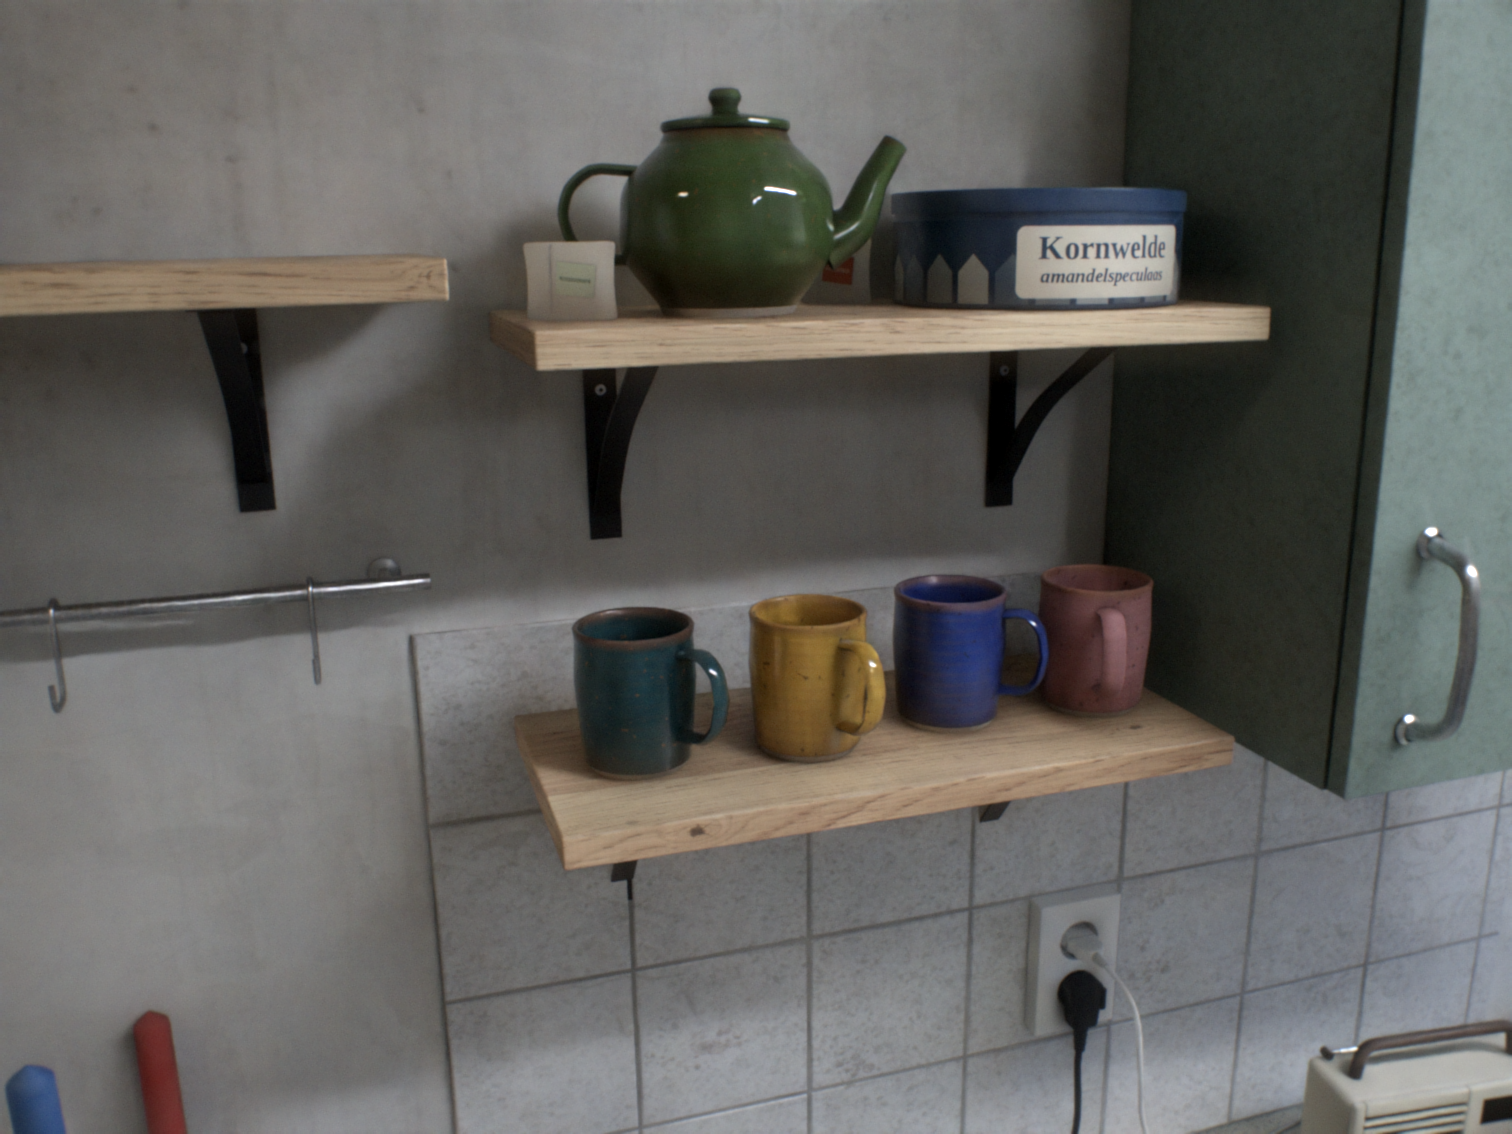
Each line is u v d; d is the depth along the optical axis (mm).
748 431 978
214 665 898
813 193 771
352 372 881
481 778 973
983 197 801
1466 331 786
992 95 974
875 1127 1166
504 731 970
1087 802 1152
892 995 1136
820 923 1096
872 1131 1166
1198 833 1200
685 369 952
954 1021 1164
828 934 1102
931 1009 1153
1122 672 899
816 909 1091
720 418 969
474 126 867
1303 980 1290
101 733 886
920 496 1035
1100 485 1084
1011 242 801
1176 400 981
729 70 910
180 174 820
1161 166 971
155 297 616
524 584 953
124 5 788
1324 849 1254
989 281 813
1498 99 753
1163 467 1005
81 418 836
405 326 884
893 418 1012
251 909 947
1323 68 803
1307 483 852
